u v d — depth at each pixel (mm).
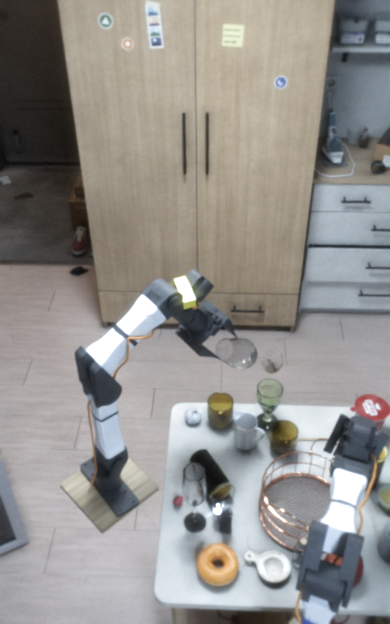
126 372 3029
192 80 2406
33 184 4518
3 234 4009
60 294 3506
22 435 2738
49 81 4348
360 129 3113
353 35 2708
